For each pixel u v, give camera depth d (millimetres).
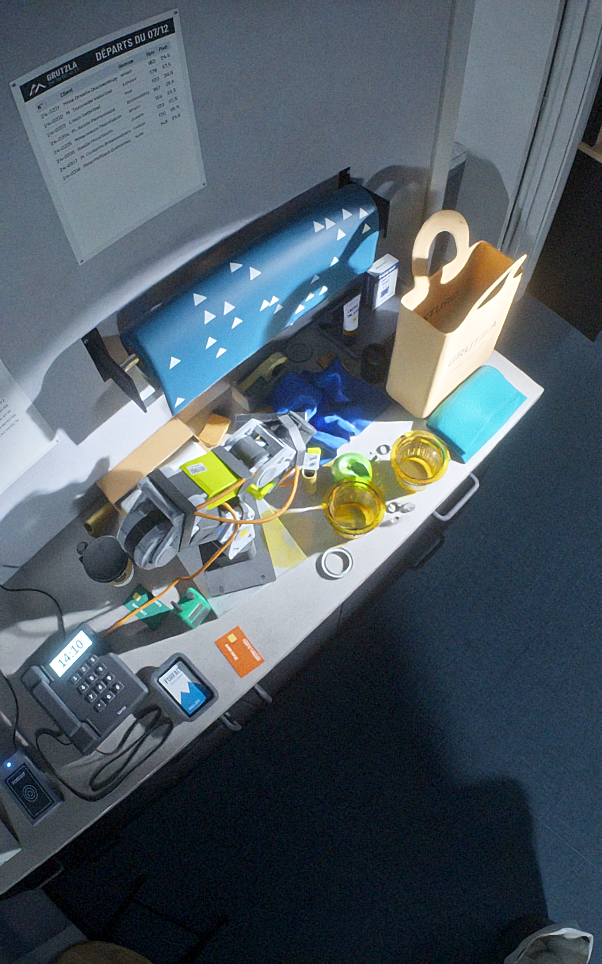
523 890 1533
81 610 1079
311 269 945
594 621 1922
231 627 1066
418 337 1021
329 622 1367
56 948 1223
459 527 2083
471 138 1927
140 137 629
